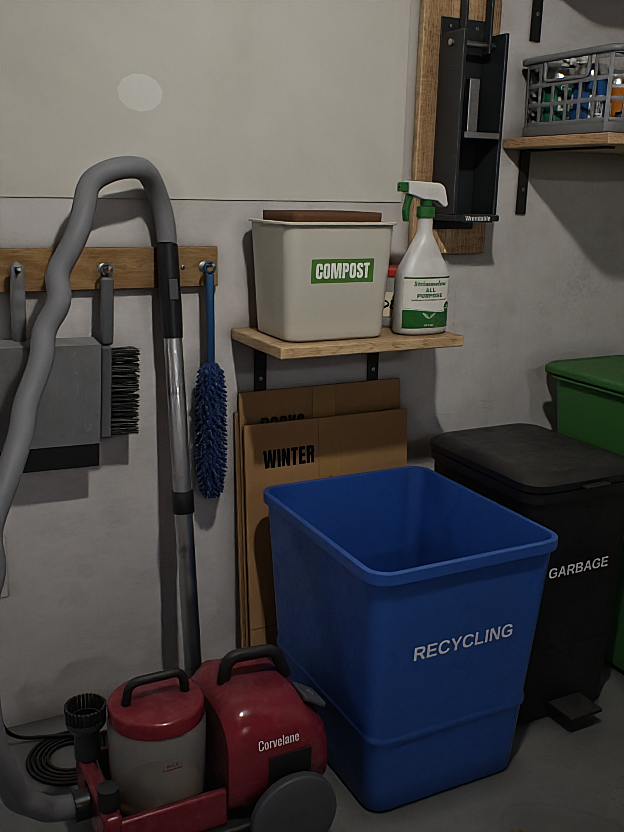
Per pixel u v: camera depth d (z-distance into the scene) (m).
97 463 1.486
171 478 1.621
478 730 1.437
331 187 1.622
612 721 1.652
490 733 1.453
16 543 1.517
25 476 1.496
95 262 1.446
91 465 1.483
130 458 1.575
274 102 1.532
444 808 1.410
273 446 1.659
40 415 1.412
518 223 1.840
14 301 1.368
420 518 1.734
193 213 1.517
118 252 1.459
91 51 1.377
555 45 1.773
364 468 1.760
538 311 1.924
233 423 1.651
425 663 1.332
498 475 1.553
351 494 1.672
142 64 1.416
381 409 1.775
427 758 1.401
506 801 1.429
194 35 1.443
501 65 1.626
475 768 1.463
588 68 1.567
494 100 1.653
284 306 1.448
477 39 1.662
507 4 1.700
